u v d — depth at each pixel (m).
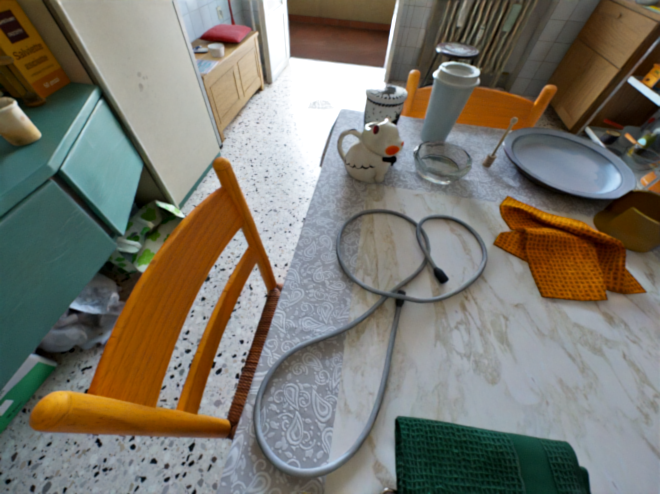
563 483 0.253
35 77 0.837
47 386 0.959
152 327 0.336
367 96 0.553
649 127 1.897
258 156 1.866
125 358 0.298
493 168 0.596
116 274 1.234
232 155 1.861
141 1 1.054
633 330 0.370
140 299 0.319
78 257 0.779
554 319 0.376
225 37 1.907
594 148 0.615
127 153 1.066
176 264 0.375
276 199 1.607
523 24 2.300
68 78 0.937
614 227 0.459
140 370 0.317
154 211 1.318
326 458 0.273
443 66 0.557
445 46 2.133
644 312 0.388
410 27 2.438
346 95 2.520
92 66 0.900
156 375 0.340
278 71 2.686
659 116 1.882
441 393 0.312
